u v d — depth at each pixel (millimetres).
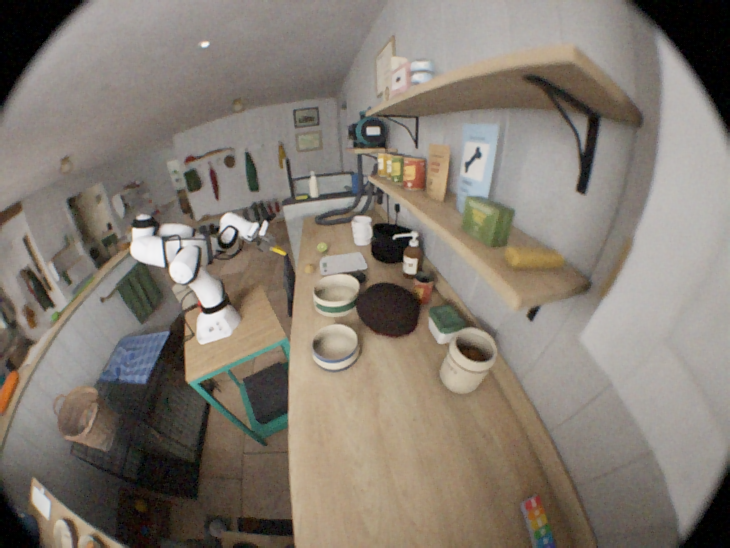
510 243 367
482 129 357
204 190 3659
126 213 2839
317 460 442
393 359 662
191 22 364
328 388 595
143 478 837
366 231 1207
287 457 1156
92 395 591
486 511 310
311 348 641
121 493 594
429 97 378
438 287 897
